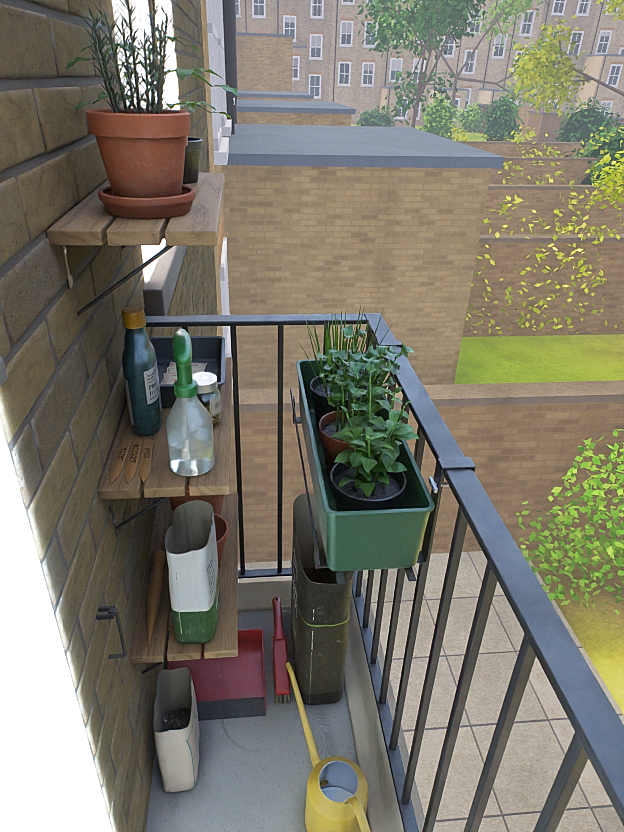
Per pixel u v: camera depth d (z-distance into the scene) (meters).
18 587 0.582
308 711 1.410
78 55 0.843
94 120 0.695
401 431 0.798
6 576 0.554
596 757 0.469
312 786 1.142
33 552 0.623
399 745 1.332
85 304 0.834
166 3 2.069
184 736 1.158
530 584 0.625
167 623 1.134
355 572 1.682
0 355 0.542
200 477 0.908
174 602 1.033
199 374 1.019
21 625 0.587
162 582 1.201
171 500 1.304
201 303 3.043
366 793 1.138
